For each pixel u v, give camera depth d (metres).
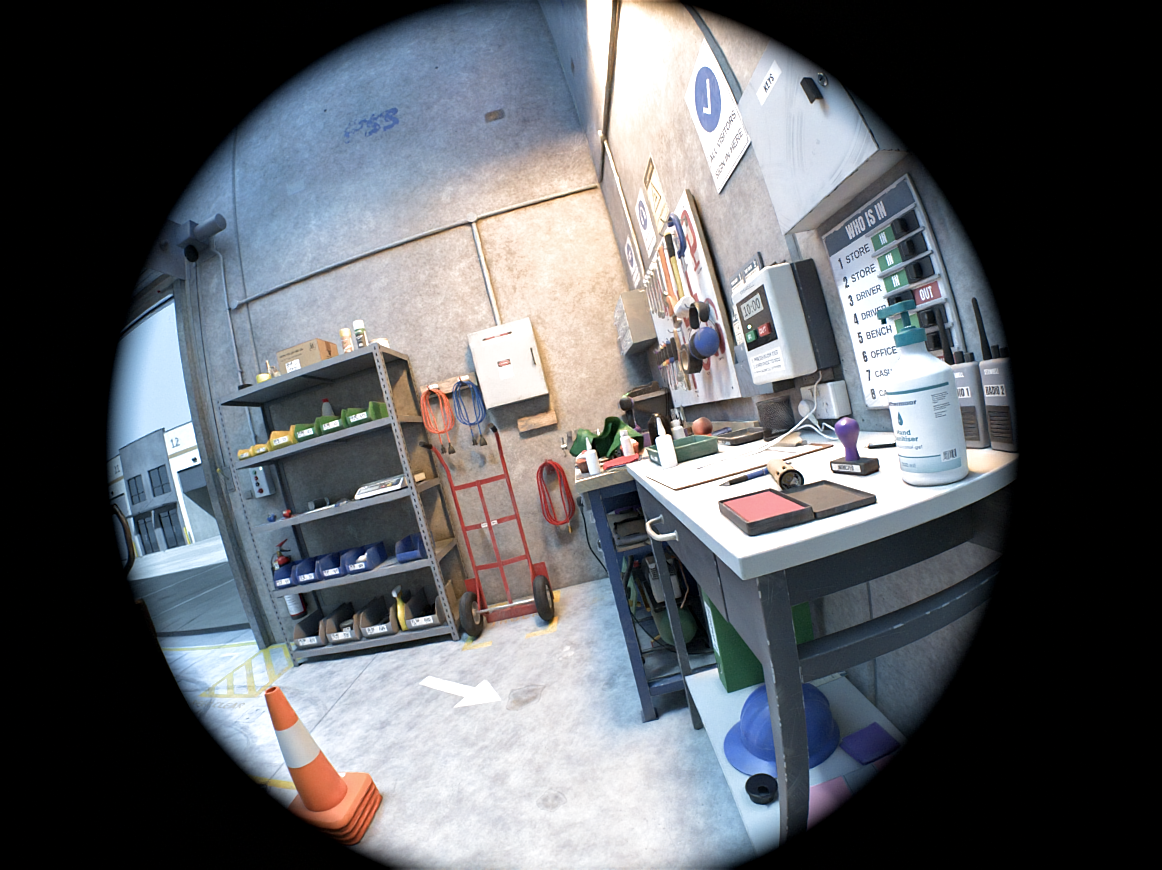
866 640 0.367
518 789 1.143
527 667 1.858
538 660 1.898
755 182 0.880
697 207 1.242
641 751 1.189
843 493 0.436
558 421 2.660
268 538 2.786
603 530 1.284
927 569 0.639
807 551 0.359
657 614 1.488
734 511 0.456
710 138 1.003
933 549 0.491
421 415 2.686
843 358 0.764
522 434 2.673
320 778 1.033
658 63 1.133
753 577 0.363
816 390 0.816
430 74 2.559
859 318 0.673
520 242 2.606
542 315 2.627
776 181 0.694
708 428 1.522
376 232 2.637
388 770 1.321
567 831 0.953
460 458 2.698
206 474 2.712
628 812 0.974
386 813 1.105
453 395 2.565
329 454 2.732
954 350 0.481
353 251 2.650
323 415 2.578
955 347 0.483
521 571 2.723
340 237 2.648
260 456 2.297
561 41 2.307
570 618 2.254
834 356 0.773
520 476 2.689
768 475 0.627
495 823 1.023
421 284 2.645
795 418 1.015
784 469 0.511
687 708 1.327
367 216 2.633
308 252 2.662
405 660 2.194
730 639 1.062
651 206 1.685
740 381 1.161
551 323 2.627
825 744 0.764
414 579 2.756
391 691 1.886
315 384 2.681
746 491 0.572
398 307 2.659
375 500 2.282
